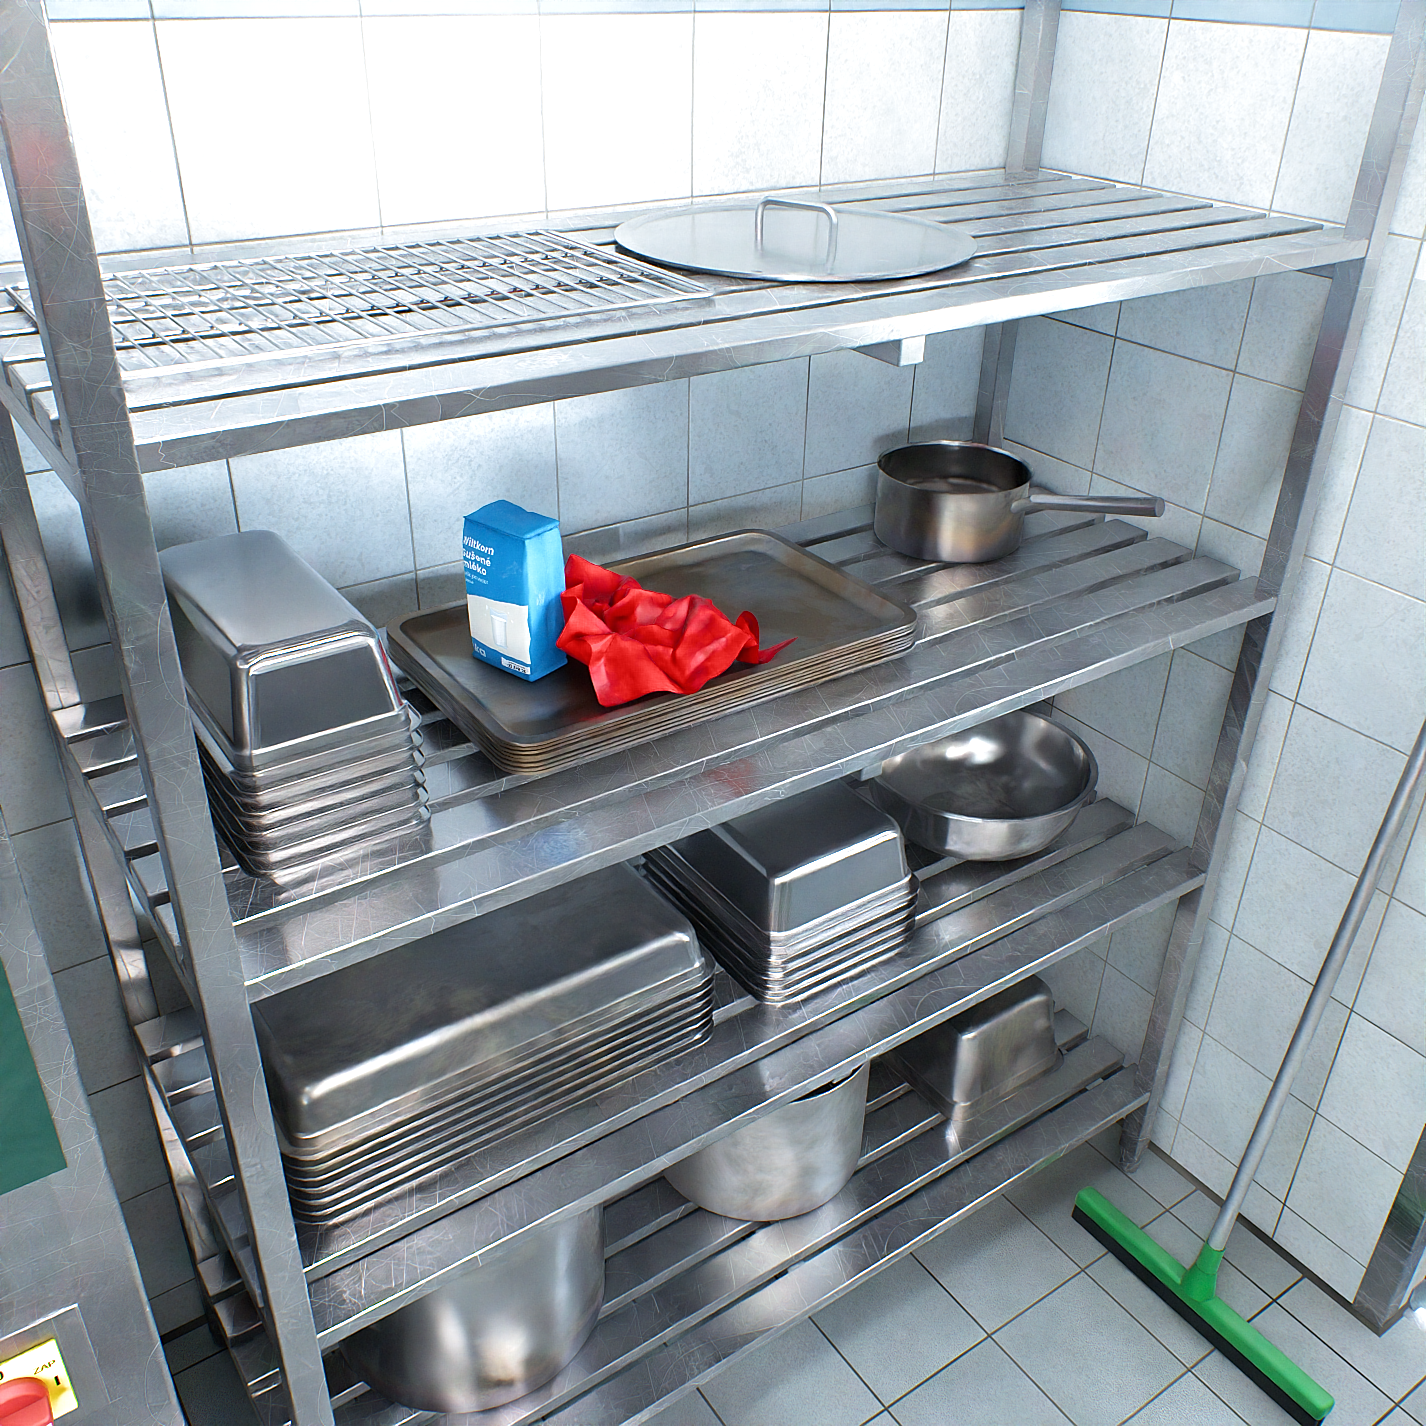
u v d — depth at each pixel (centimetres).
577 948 152.0
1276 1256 213.8
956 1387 193.3
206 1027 105.0
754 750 139.1
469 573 139.1
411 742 120.9
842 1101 186.8
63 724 138.2
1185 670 198.4
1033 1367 196.3
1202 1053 216.8
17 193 73.8
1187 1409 191.2
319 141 138.4
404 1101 139.1
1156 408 189.9
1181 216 159.0
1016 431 212.9
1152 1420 189.7
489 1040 143.4
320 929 111.2
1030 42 179.9
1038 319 203.0
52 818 153.0
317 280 120.9
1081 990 236.5
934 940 179.9
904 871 174.4
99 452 82.0
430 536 165.5
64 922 159.4
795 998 169.3
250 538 130.2
